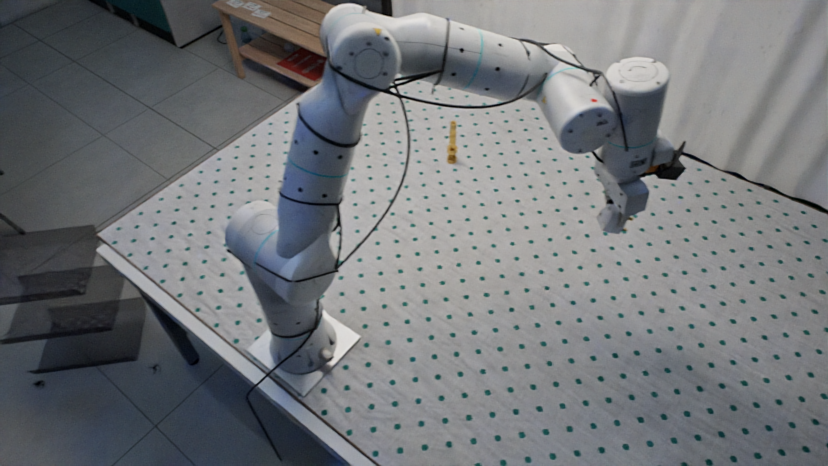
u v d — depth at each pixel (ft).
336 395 4.167
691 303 4.602
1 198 9.094
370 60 2.657
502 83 3.131
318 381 4.213
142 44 11.994
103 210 8.862
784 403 4.040
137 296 7.783
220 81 11.040
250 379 4.278
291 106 6.436
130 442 6.468
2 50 11.989
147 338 7.349
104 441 6.483
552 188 5.488
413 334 4.482
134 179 9.301
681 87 5.346
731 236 5.045
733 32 4.787
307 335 4.006
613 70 3.061
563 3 5.600
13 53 11.900
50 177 9.385
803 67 4.625
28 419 6.676
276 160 5.851
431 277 4.837
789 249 4.934
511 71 3.102
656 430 3.939
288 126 6.205
